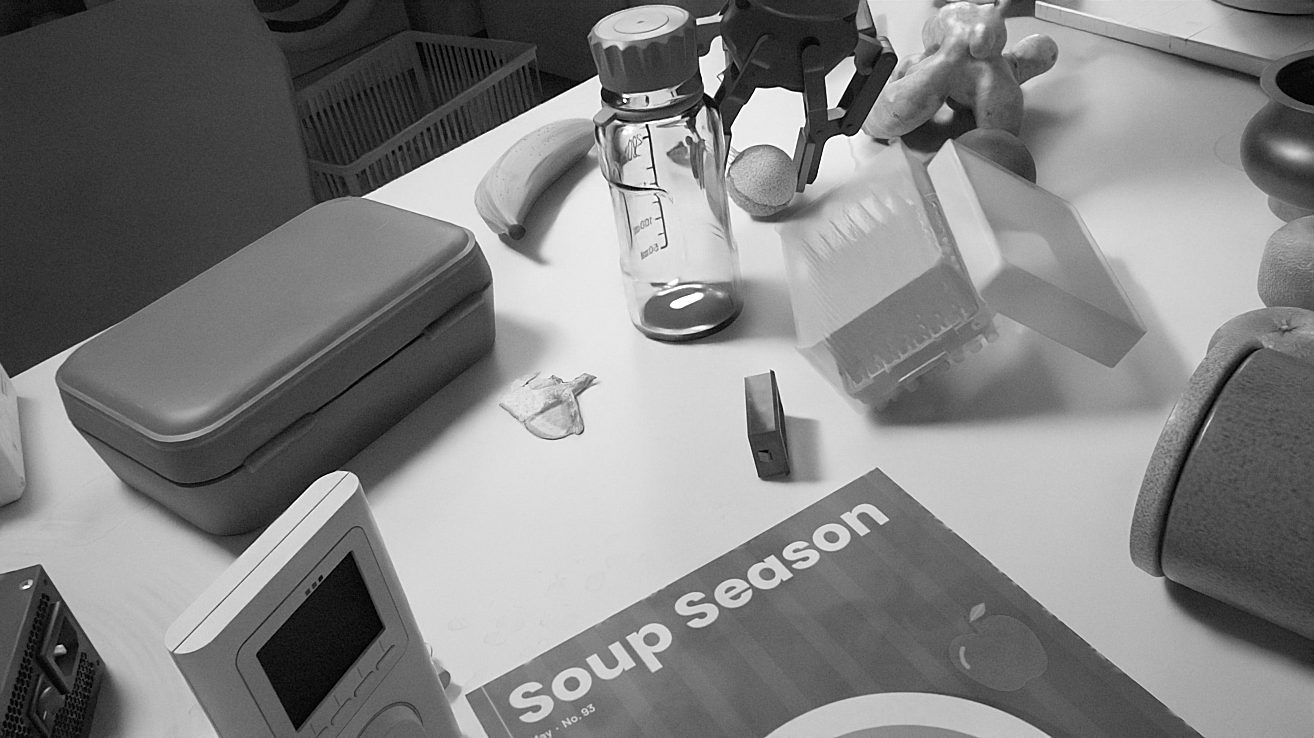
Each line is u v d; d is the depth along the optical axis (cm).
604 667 48.9
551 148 83.8
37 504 64.4
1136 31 88.2
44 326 119.9
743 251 74.1
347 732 41.0
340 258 65.7
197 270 125.8
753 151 75.5
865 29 94.3
